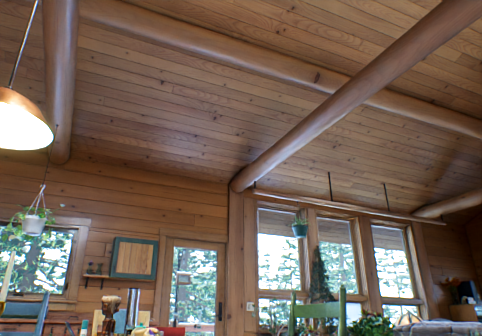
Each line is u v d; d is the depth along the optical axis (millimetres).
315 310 1800
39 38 3864
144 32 3726
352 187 6429
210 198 5689
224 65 4396
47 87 3437
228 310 5101
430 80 4992
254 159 5595
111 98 4495
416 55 2909
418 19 4323
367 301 6158
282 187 6164
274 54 4197
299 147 4400
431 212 6890
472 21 2588
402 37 2949
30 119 1685
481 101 5402
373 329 4974
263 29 4141
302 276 5938
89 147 4984
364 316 5679
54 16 2596
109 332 1560
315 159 5786
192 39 3842
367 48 4502
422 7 4223
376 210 6106
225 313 5112
